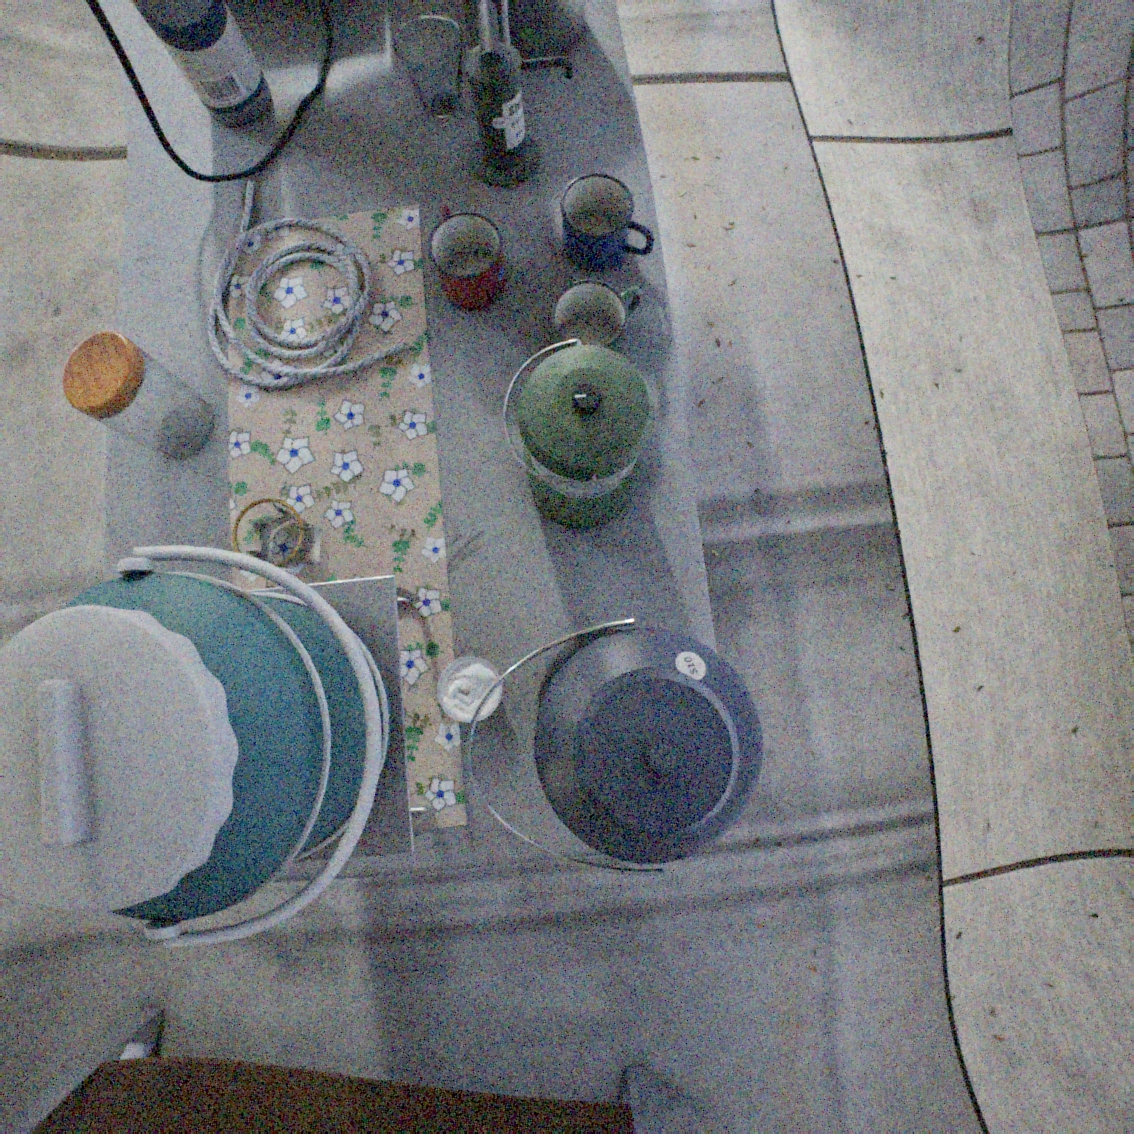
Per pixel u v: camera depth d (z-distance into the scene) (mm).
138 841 339
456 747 768
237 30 802
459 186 869
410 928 1438
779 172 1681
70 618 361
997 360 1602
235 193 875
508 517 806
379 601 643
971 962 1403
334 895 1449
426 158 876
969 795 1458
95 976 1424
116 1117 1240
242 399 830
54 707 328
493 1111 1228
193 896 385
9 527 1577
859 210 1663
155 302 854
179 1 739
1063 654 1498
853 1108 1364
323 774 434
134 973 1423
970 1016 1387
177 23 751
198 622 404
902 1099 1366
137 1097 1243
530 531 803
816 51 1742
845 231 1654
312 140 885
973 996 1392
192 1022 1407
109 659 353
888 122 1706
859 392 1593
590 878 1448
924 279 1634
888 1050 1379
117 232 1690
